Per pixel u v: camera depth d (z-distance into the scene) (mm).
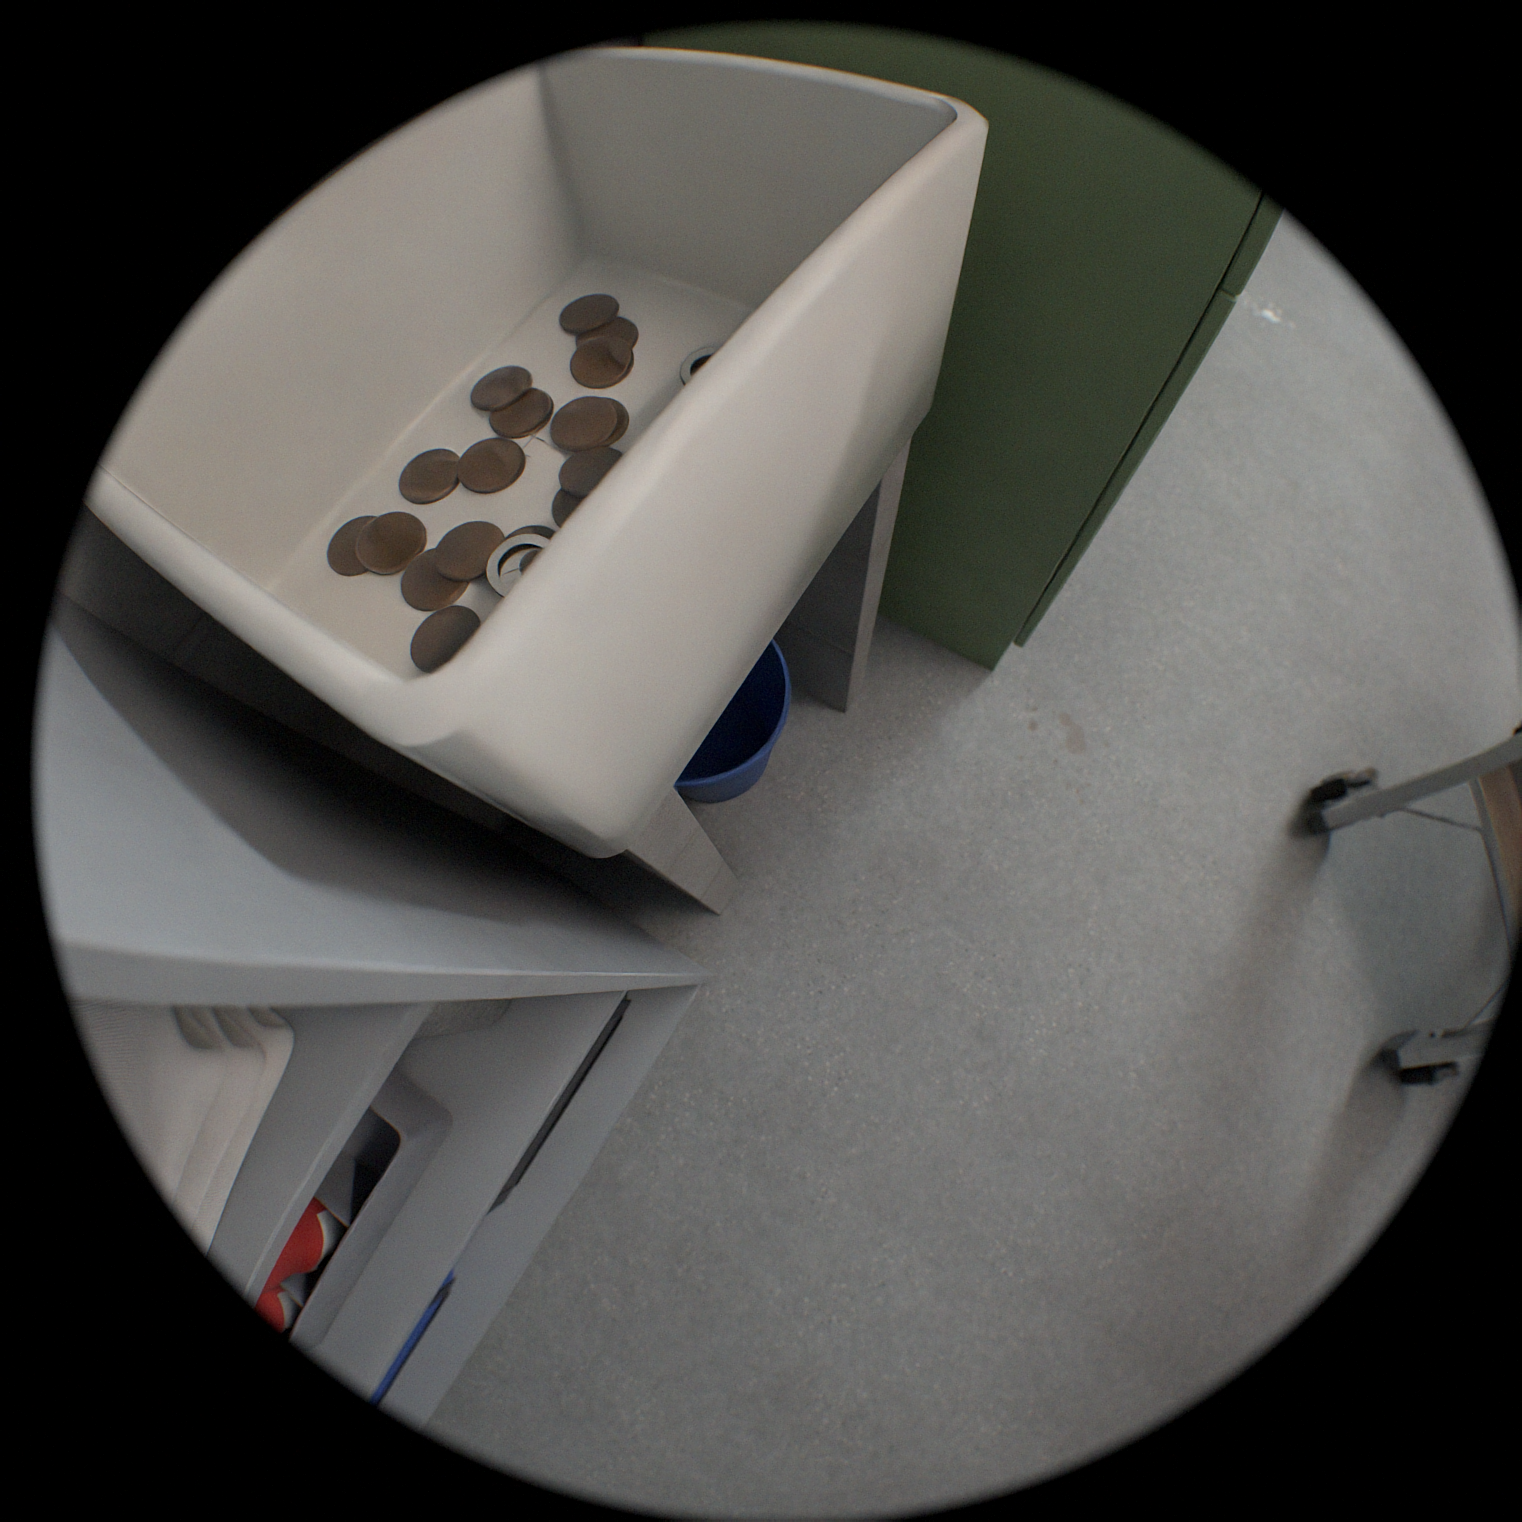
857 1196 897
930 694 1124
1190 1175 884
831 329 310
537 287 562
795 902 1025
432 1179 546
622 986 512
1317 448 1280
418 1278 519
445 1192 543
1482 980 936
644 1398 816
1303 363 1363
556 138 477
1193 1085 923
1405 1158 860
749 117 399
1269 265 1487
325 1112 254
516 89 410
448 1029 505
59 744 164
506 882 577
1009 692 1121
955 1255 868
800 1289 860
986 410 689
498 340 558
